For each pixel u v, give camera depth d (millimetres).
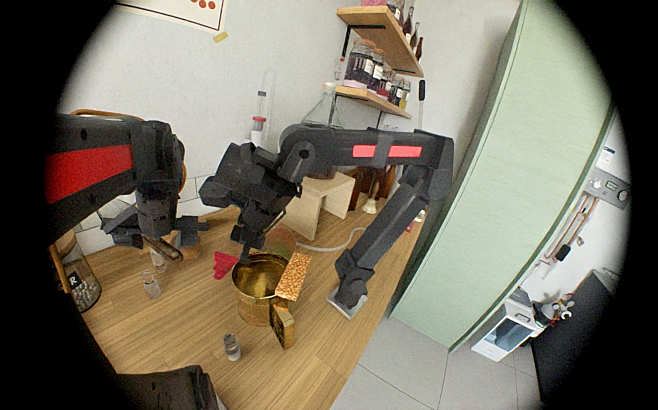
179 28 338
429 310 1204
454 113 1331
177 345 294
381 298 520
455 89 1279
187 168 503
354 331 417
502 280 914
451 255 1045
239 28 450
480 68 1148
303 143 236
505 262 890
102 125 72
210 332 338
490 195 868
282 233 538
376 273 607
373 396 908
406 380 1009
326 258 624
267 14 490
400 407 862
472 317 1050
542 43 572
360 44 723
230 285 452
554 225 744
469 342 1290
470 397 911
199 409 151
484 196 884
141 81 327
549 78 601
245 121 603
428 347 1232
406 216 368
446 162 313
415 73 1306
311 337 385
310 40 667
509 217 839
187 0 317
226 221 669
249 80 551
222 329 352
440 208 1569
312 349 362
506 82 710
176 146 201
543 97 638
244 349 329
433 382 1004
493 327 1108
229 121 557
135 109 341
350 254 420
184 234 307
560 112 614
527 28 584
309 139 243
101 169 74
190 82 418
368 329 427
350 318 437
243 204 309
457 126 1344
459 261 1027
